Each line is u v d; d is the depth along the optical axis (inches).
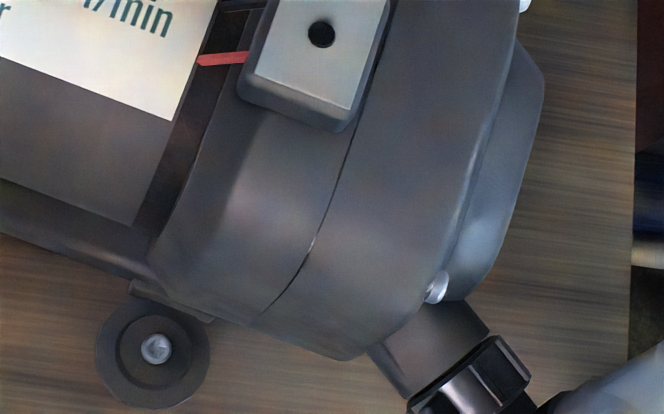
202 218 14.81
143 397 17.55
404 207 14.60
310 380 18.46
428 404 15.26
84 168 15.47
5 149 15.55
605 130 19.96
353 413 18.43
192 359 17.75
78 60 14.99
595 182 19.74
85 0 15.02
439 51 15.06
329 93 14.25
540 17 20.26
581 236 19.50
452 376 15.57
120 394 17.52
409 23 15.09
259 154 14.53
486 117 14.96
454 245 15.04
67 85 15.05
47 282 18.30
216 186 14.64
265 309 16.04
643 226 34.64
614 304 19.32
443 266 14.91
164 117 15.07
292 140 14.59
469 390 15.53
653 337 34.88
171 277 16.37
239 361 18.40
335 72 14.32
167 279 16.56
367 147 14.67
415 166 14.70
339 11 14.49
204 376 17.72
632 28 20.43
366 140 14.69
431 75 14.97
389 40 15.01
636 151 29.76
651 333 34.90
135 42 15.01
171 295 16.83
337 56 14.37
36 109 15.17
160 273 16.68
